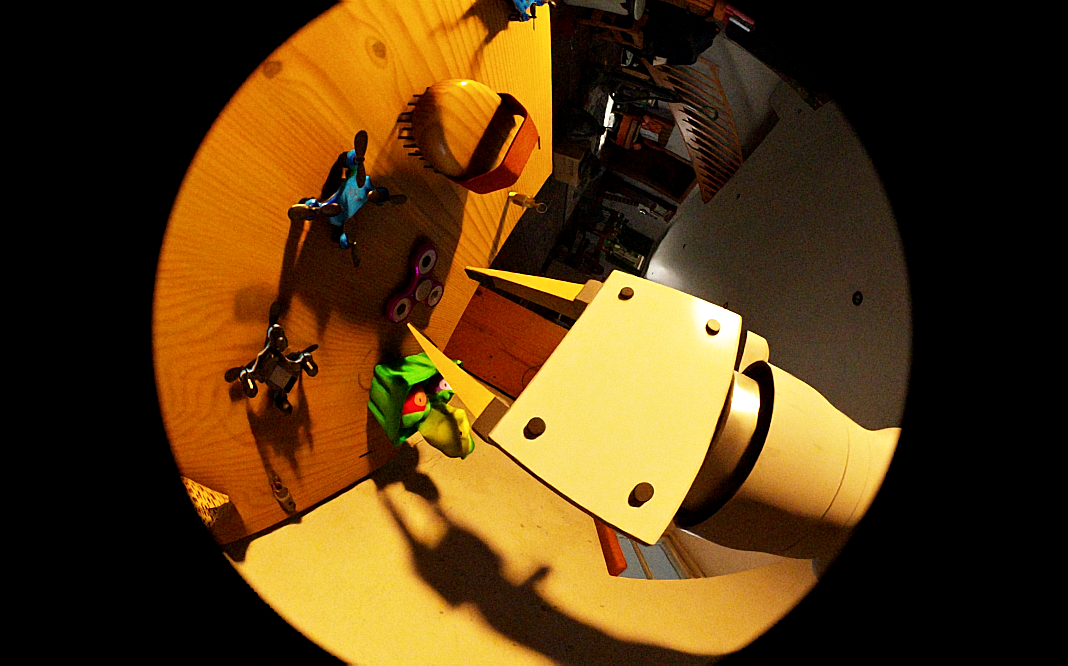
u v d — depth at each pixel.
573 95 1.316
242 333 0.053
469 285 0.305
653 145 3.092
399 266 0.165
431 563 0.166
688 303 0.082
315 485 0.128
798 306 0.883
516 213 0.321
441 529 0.235
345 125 0.058
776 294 1.155
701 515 0.065
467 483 0.380
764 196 1.421
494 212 0.262
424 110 0.073
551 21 0.462
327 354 0.125
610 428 0.065
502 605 0.138
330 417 0.143
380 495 0.230
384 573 0.115
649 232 6.258
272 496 0.068
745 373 0.077
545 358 1.247
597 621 0.125
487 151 0.128
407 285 0.180
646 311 0.086
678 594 0.167
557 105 1.249
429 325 0.256
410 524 0.213
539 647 0.076
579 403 0.072
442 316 0.276
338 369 0.141
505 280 0.153
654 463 0.054
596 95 1.647
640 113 2.532
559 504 0.442
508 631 0.097
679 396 0.063
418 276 0.179
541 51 0.117
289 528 0.078
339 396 0.150
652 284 0.093
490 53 0.087
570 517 0.401
